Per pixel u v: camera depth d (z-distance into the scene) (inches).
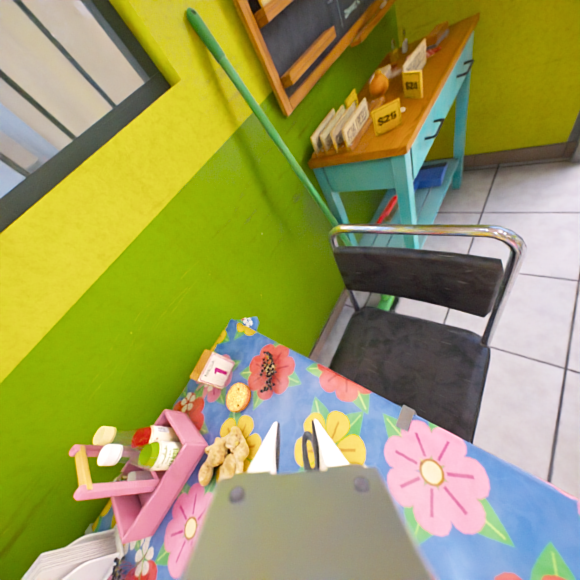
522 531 10.16
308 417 16.96
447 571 10.50
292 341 43.30
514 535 10.20
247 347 23.39
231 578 2.49
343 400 16.47
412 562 2.55
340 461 5.03
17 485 18.89
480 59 44.55
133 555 17.43
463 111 45.49
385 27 43.39
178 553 16.06
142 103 21.15
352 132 31.05
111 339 21.55
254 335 23.84
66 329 19.03
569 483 27.49
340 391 16.89
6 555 19.34
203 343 29.04
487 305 18.15
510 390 34.17
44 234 16.98
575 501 9.97
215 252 27.51
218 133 24.75
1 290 16.06
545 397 32.16
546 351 34.65
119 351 22.26
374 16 37.31
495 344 37.95
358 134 31.52
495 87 46.65
